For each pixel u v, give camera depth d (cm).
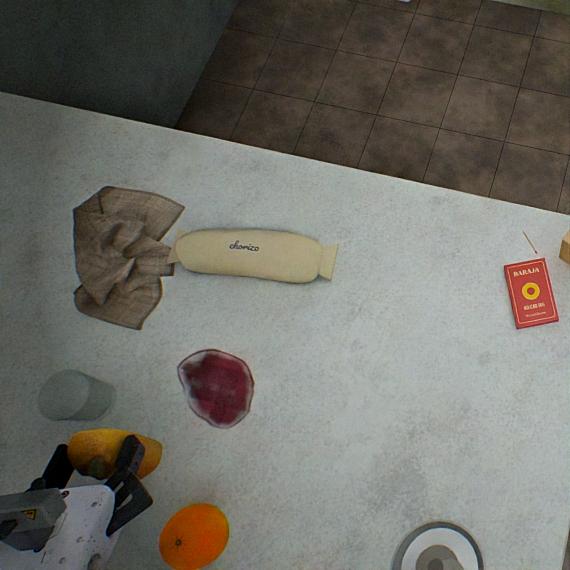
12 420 85.8
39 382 87.7
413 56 199.2
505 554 80.0
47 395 87.1
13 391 87.3
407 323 91.0
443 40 201.5
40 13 137.5
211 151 101.2
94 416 86.1
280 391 87.4
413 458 84.2
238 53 199.4
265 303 92.0
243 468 83.7
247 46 200.4
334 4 206.6
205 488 82.8
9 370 88.3
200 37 192.1
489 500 82.4
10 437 85.0
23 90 137.6
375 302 92.1
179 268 93.9
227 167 100.1
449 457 84.3
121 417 86.0
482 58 199.0
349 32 202.5
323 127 189.6
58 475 68.5
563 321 91.1
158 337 90.1
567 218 97.1
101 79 158.1
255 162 100.5
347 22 204.0
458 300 92.2
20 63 135.5
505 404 86.8
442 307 91.8
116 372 88.3
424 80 195.9
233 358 89.0
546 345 89.9
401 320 91.1
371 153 186.4
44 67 141.5
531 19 204.7
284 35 202.0
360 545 80.4
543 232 96.2
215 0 195.2
